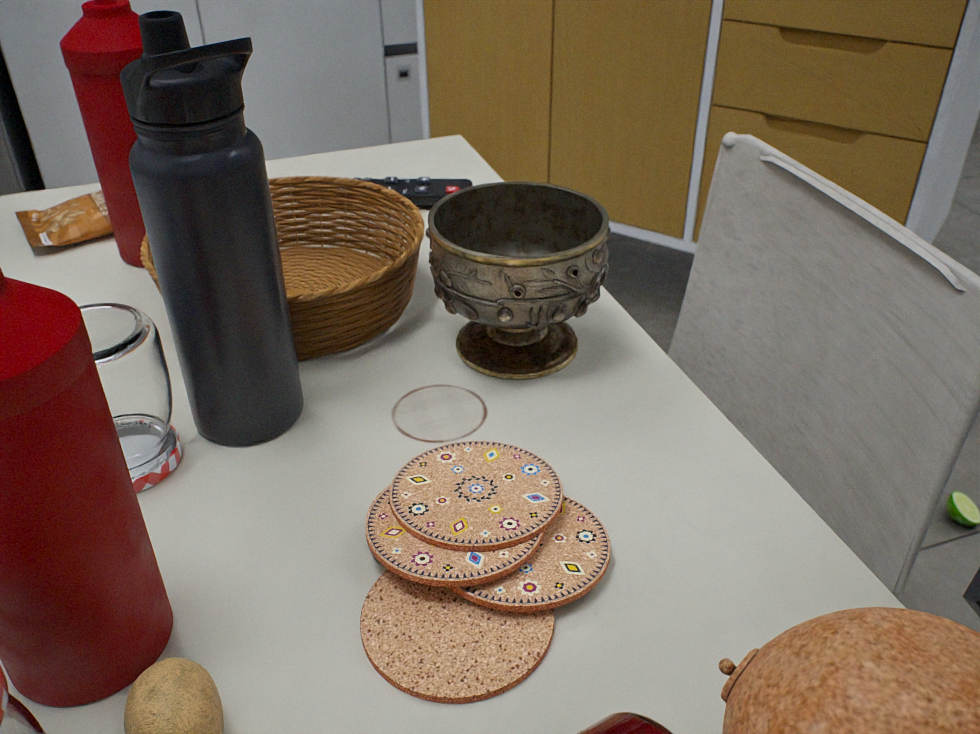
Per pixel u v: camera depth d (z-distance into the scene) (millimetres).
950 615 1399
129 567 415
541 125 1999
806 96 1653
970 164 2860
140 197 502
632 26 1773
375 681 440
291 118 2426
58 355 348
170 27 473
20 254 812
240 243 513
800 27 1603
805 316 817
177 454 570
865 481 758
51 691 423
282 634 463
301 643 459
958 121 1676
